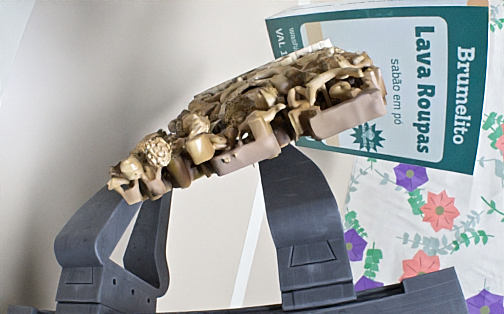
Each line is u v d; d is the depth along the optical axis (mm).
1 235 172
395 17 269
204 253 342
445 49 257
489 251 476
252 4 338
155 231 127
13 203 178
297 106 84
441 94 284
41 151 191
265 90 91
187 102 291
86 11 197
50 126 194
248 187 387
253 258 421
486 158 506
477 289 475
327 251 79
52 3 176
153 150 83
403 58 289
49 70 186
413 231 570
